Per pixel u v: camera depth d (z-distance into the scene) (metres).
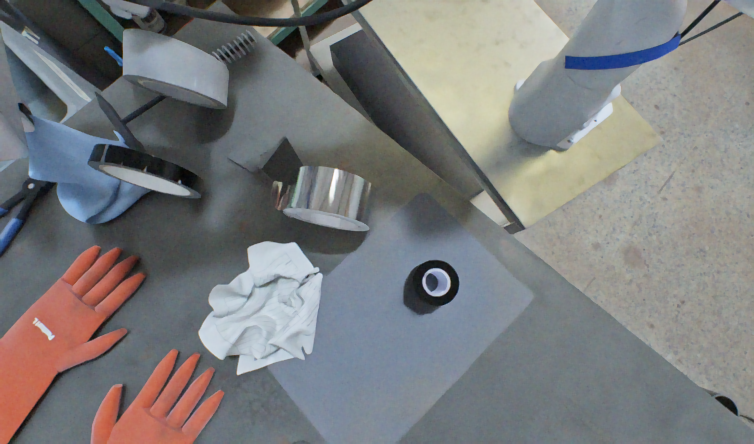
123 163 0.277
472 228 0.373
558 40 0.597
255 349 0.305
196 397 0.322
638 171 1.346
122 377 0.338
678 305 1.219
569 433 0.323
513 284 0.354
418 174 0.389
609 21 0.339
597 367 0.337
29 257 0.368
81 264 0.354
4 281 0.362
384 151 0.396
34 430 0.327
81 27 1.205
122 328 0.342
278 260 0.341
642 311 1.214
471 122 0.559
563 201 0.525
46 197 0.385
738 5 0.256
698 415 0.326
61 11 1.131
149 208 0.381
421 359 0.336
